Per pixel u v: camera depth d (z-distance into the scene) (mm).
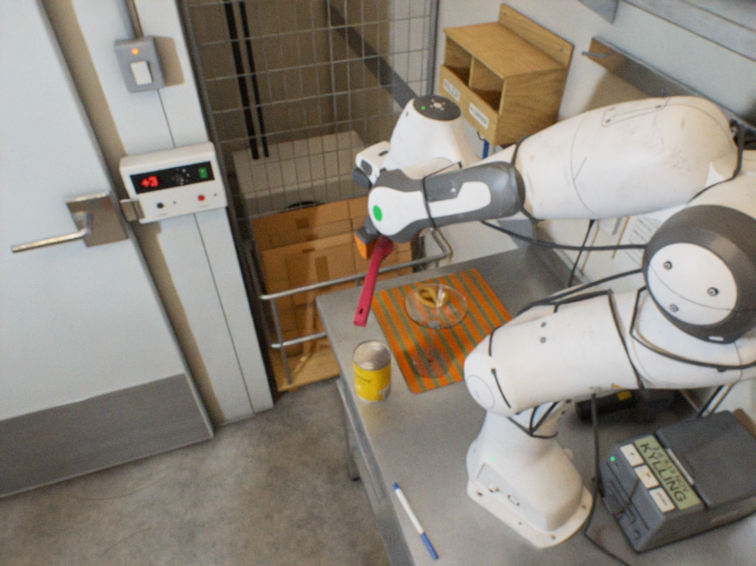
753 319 393
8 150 1117
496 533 887
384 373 1018
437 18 1662
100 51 1110
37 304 1386
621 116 480
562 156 523
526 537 878
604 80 1041
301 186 2247
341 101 3048
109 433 1807
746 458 828
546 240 1341
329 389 2186
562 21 1116
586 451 992
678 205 478
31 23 984
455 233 1925
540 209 560
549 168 534
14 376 1517
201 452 1988
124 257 1379
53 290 1374
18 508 1838
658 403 982
